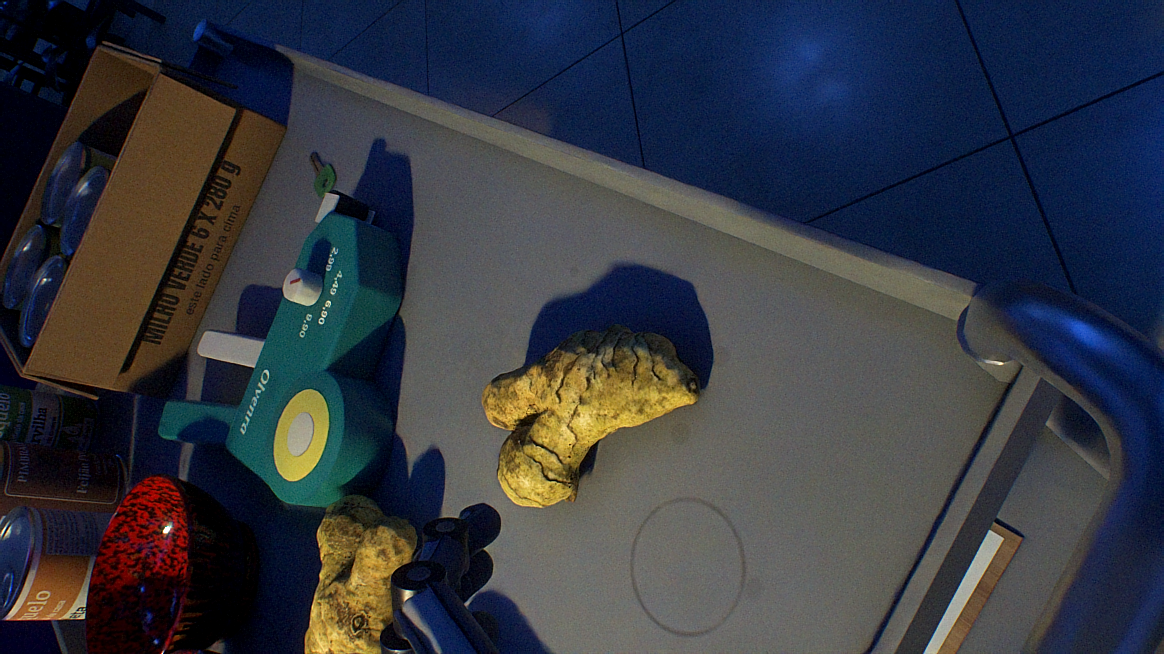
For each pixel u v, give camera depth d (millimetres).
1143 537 173
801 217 1325
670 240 387
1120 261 1025
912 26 1296
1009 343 208
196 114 605
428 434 455
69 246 625
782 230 326
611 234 411
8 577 539
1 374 2096
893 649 258
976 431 281
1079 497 556
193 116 604
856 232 1258
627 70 1675
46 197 696
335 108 624
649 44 1653
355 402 460
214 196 641
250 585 513
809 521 308
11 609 521
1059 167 1101
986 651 565
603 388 347
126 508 538
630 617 344
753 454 330
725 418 342
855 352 315
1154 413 178
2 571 548
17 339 642
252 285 629
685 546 338
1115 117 1075
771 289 346
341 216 508
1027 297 205
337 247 501
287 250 610
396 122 565
